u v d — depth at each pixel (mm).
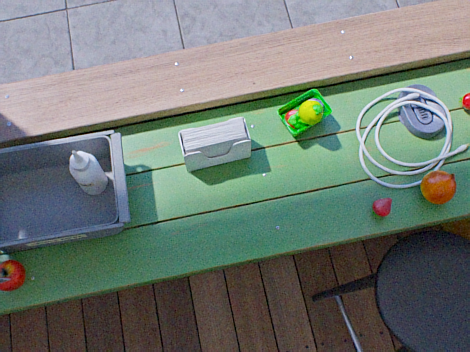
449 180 1233
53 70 2571
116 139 1262
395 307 1418
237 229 1287
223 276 2204
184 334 2131
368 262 2220
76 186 1332
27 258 1280
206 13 2654
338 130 1366
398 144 1348
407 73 1416
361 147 1340
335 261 2210
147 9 2673
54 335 2147
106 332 2144
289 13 2639
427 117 1362
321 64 1376
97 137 1267
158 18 2653
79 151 1212
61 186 1333
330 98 1398
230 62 1388
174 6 2680
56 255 1280
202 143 1252
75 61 2584
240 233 1283
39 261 1276
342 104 1391
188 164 1303
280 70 1374
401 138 1353
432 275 1446
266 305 2159
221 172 1338
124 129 1388
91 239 1290
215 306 2164
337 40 1399
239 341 2115
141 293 2192
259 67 1380
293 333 2118
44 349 2130
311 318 2135
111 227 1189
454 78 1406
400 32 1401
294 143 1358
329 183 1318
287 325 2129
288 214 1295
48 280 1260
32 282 1259
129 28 2638
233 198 1314
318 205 1300
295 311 2147
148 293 2191
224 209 1313
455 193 1299
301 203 1303
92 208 1311
